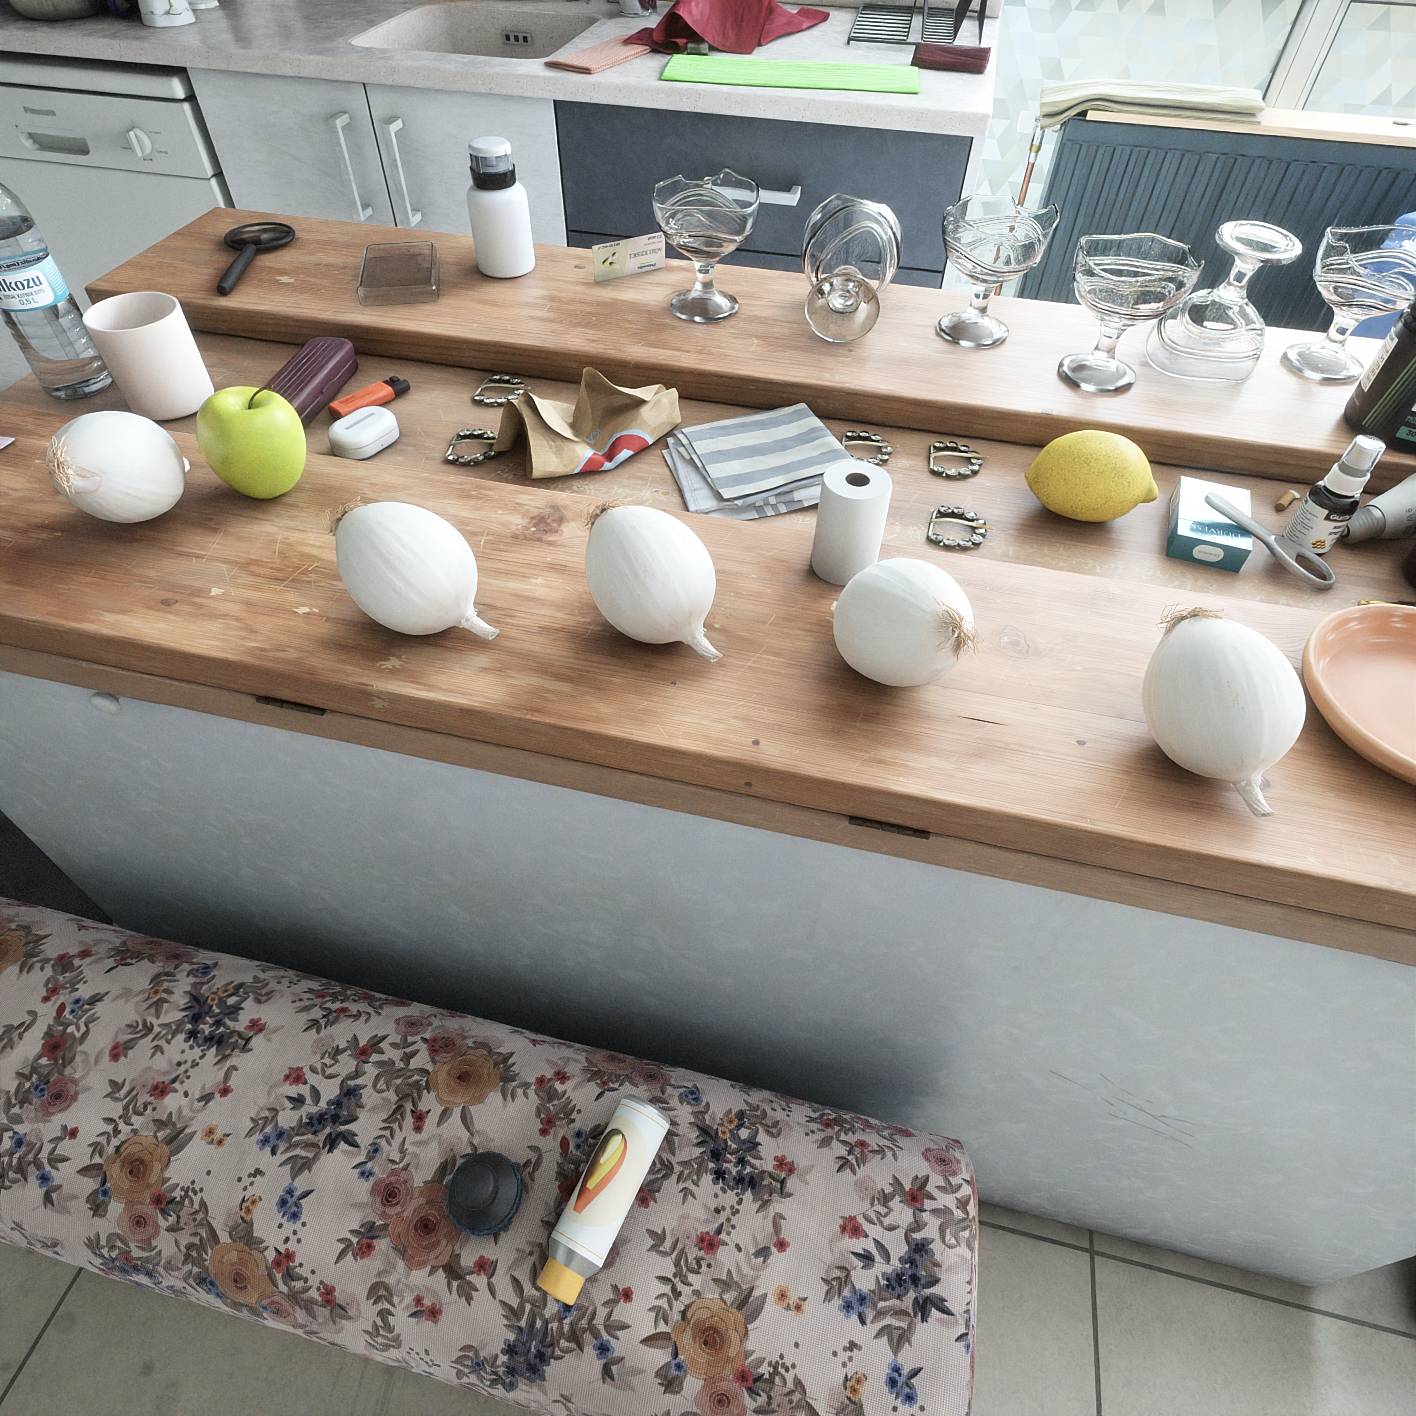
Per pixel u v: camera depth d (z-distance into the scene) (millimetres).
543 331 899
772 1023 874
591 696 568
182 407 837
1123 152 1804
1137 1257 1092
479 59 1361
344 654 590
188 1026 820
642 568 541
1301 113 1756
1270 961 601
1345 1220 895
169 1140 755
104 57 1436
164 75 1457
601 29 1499
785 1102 823
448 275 984
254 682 596
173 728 724
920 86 1295
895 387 834
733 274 996
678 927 771
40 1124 766
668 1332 672
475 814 710
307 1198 726
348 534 553
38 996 837
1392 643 597
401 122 1418
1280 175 1770
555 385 897
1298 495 781
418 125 1417
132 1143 756
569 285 972
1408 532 724
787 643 603
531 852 735
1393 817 514
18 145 1596
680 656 593
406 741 605
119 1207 740
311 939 1007
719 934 762
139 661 611
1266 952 594
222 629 604
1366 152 1708
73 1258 769
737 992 840
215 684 610
